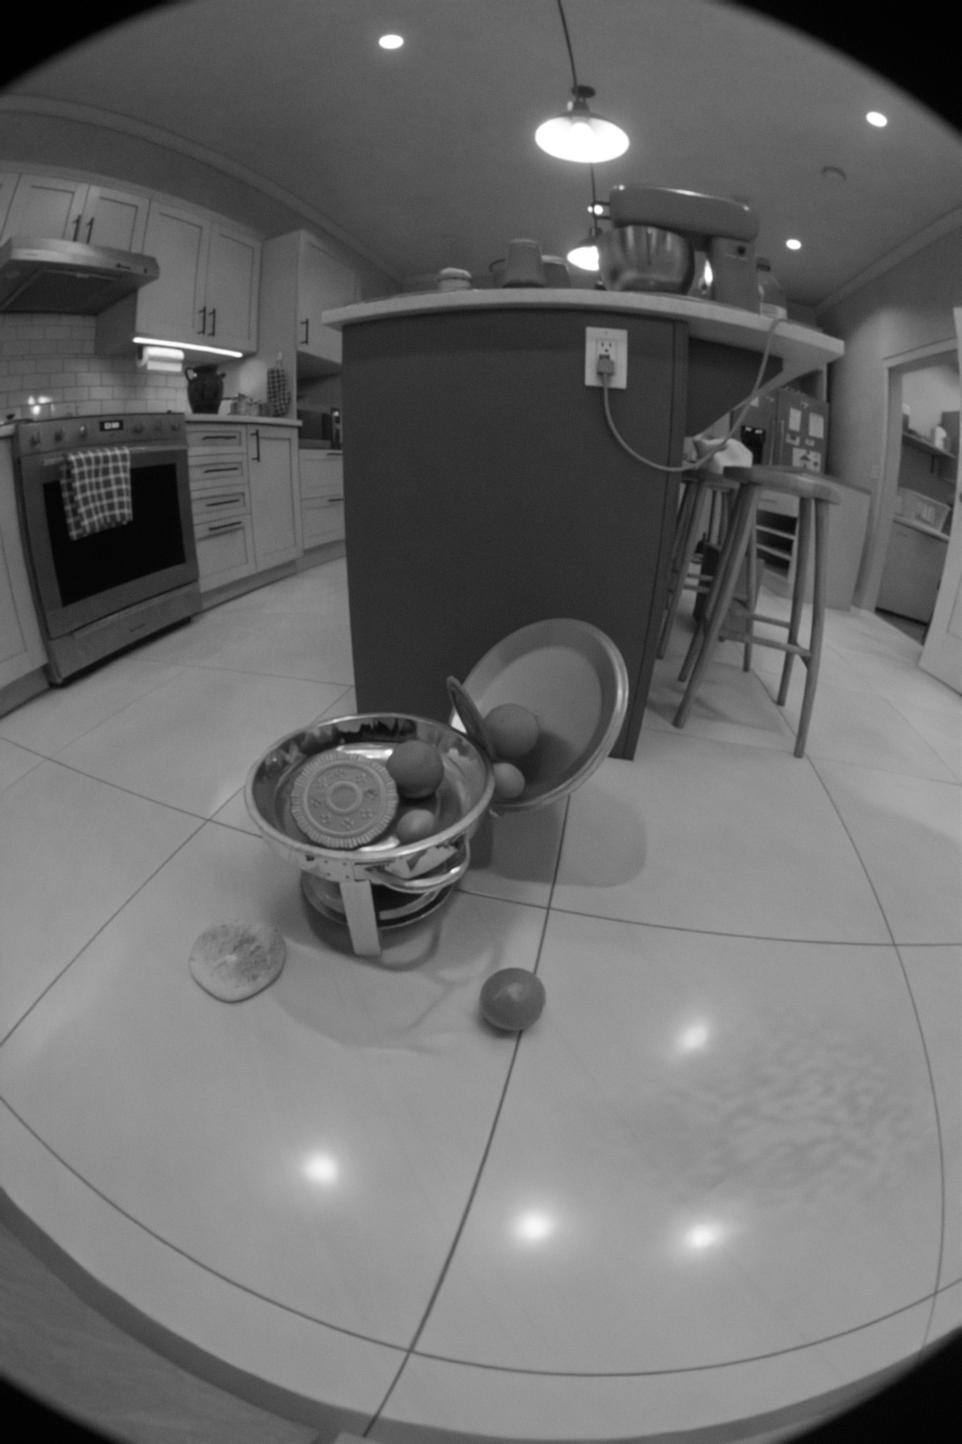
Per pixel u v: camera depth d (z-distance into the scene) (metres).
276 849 0.509
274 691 1.278
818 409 2.761
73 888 0.625
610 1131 0.373
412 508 0.867
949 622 1.487
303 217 2.114
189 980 0.522
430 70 0.633
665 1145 0.348
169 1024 0.461
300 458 2.354
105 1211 0.229
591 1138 0.369
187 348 1.714
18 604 1.085
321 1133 0.374
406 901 0.616
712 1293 0.179
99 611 1.365
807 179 0.840
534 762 0.669
